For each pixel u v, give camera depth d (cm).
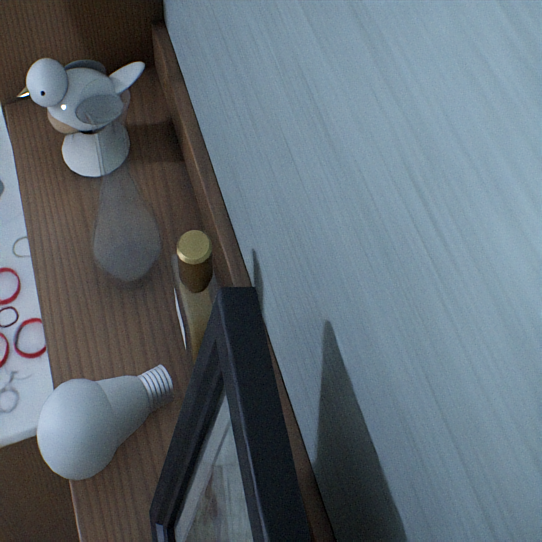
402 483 38.1
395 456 38.3
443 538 34.3
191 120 72.2
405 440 36.4
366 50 31.5
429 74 26.7
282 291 53.9
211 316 43.5
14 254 167.1
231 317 41.9
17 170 74.6
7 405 149.9
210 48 60.4
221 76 58.7
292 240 48.6
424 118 27.8
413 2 26.8
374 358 38.3
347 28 33.0
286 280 52.2
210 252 57.6
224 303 42.2
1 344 156.4
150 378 61.1
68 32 76.0
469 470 30.2
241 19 49.5
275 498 37.2
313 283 46.0
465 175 25.8
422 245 30.2
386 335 36.0
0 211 189.9
